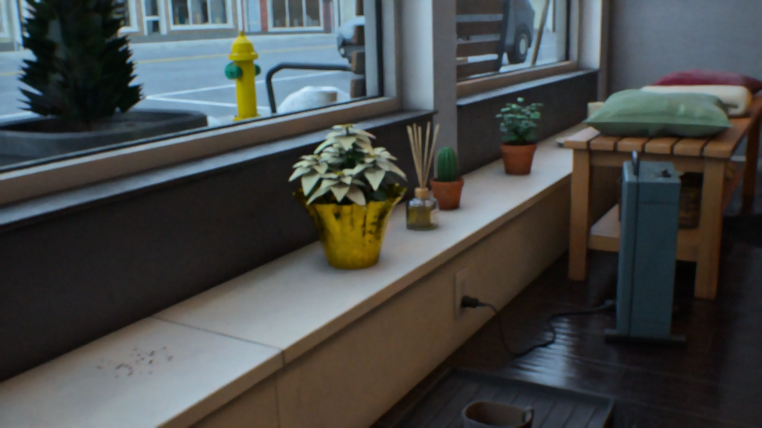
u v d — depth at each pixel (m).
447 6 2.164
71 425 0.932
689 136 2.065
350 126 1.470
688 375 1.599
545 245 2.288
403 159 2.028
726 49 3.508
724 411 1.447
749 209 2.934
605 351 1.731
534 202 2.095
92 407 0.976
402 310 1.511
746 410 1.447
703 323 1.866
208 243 1.403
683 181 2.480
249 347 1.149
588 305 2.012
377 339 1.433
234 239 1.465
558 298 2.070
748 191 3.146
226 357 1.116
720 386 1.546
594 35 3.635
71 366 1.099
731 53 3.501
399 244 1.658
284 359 1.147
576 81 3.358
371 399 1.437
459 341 1.782
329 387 1.302
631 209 1.683
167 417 0.947
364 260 1.492
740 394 1.509
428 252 1.594
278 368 1.134
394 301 1.477
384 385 1.477
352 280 1.436
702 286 2.023
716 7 3.487
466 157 2.389
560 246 2.429
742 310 1.938
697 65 3.591
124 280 1.236
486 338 1.826
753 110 2.583
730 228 2.675
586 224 2.153
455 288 1.721
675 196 1.648
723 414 1.436
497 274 1.956
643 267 1.708
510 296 2.061
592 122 2.075
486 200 2.035
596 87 3.663
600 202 2.831
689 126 1.987
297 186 1.626
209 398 1.005
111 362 1.109
